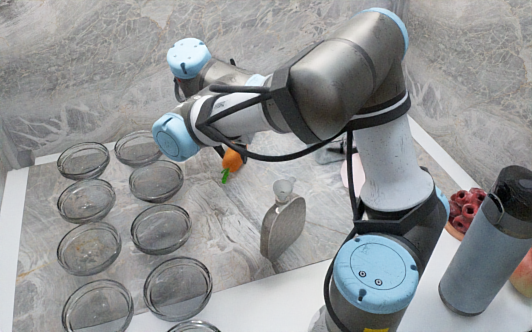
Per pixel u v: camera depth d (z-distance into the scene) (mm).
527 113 661
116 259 690
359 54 373
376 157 469
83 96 834
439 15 815
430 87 896
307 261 683
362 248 456
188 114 490
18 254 696
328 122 356
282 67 366
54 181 831
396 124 448
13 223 751
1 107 790
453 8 772
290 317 613
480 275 533
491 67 716
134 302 631
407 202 480
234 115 439
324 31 911
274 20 856
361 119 439
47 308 621
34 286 650
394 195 484
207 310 623
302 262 682
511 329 588
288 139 926
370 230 494
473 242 525
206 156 885
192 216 758
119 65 816
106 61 802
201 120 465
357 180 815
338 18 900
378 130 449
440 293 623
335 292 454
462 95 806
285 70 357
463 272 557
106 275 667
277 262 682
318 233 727
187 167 859
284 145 910
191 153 507
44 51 750
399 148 460
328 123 357
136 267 678
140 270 674
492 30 692
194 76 596
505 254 492
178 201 787
